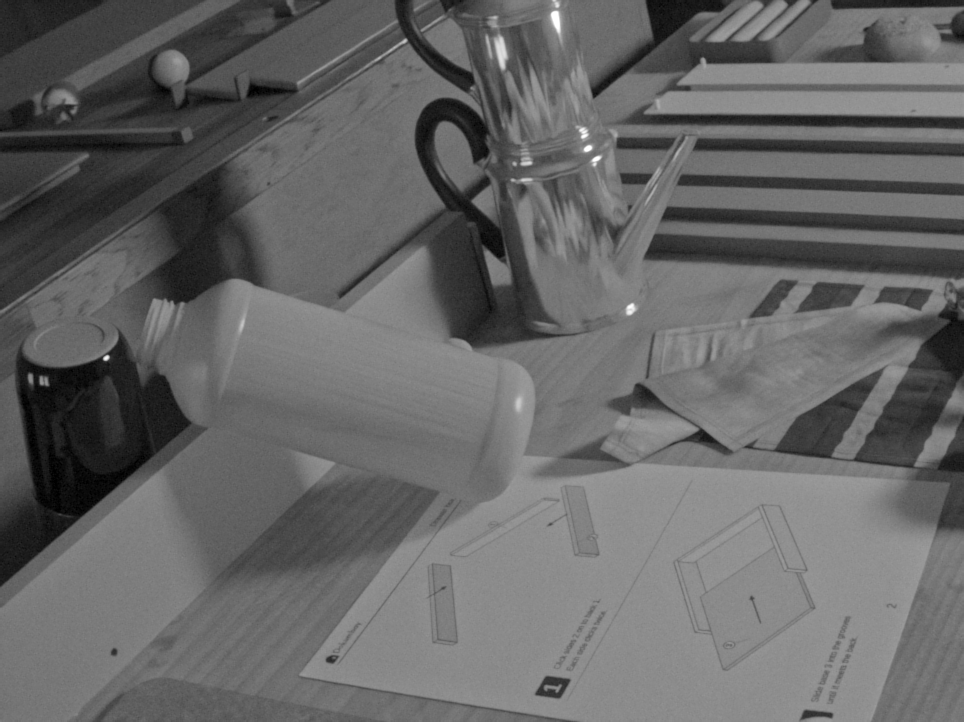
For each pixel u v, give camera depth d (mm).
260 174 1123
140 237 1027
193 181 1069
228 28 1469
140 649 819
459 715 715
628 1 1600
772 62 1400
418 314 1011
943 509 765
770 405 886
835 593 728
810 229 1051
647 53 1646
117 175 1131
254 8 1520
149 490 816
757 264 1057
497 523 850
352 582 833
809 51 1427
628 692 701
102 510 797
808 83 1322
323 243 1216
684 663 710
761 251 1061
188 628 829
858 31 1449
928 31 1332
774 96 1311
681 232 1094
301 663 778
